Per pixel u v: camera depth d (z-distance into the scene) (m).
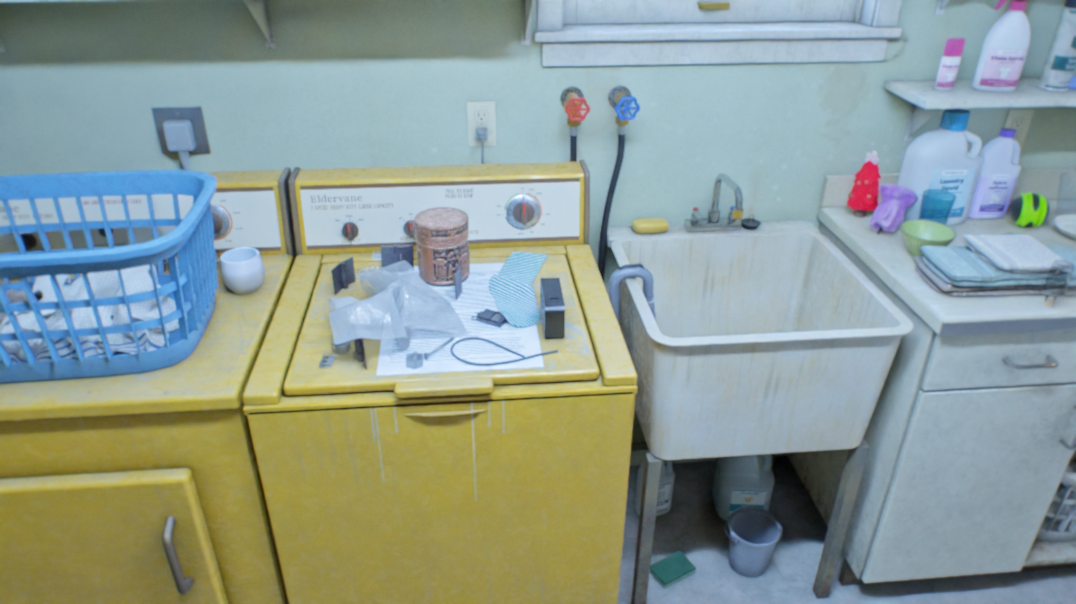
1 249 1.719
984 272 1.647
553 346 1.449
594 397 1.385
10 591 1.445
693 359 1.622
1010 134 1.953
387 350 1.433
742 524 2.182
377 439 1.383
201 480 1.407
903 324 1.655
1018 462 1.839
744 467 2.228
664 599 2.068
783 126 2.006
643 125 1.967
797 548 2.226
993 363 1.681
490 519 1.506
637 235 2.039
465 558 1.551
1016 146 1.979
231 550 1.498
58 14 1.709
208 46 1.773
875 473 1.905
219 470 1.400
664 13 1.907
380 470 1.418
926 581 2.126
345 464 1.403
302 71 1.820
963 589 2.104
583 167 1.815
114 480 1.352
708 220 2.061
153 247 1.230
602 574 1.614
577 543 1.562
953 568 2.007
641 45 1.857
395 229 1.792
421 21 1.792
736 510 2.158
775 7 1.927
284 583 1.538
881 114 2.017
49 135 1.834
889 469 1.840
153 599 1.492
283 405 1.329
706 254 2.055
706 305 2.125
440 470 1.433
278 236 1.770
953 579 2.133
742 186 2.078
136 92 1.806
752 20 1.937
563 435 1.421
